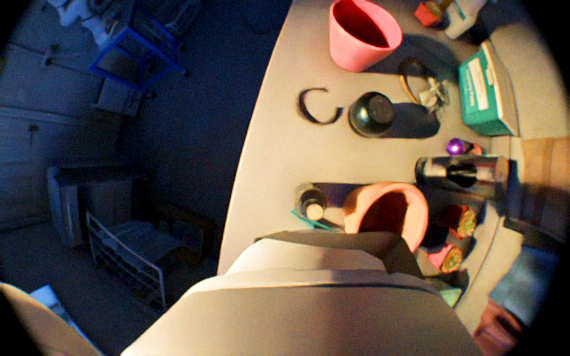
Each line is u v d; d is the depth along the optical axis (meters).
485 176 0.094
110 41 0.468
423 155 0.242
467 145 0.227
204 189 1.230
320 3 0.245
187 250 1.167
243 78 1.173
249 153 0.269
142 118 1.266
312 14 0.248
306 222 0.254
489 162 0.090
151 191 1.280
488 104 0.138
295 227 0.267
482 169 0.099
